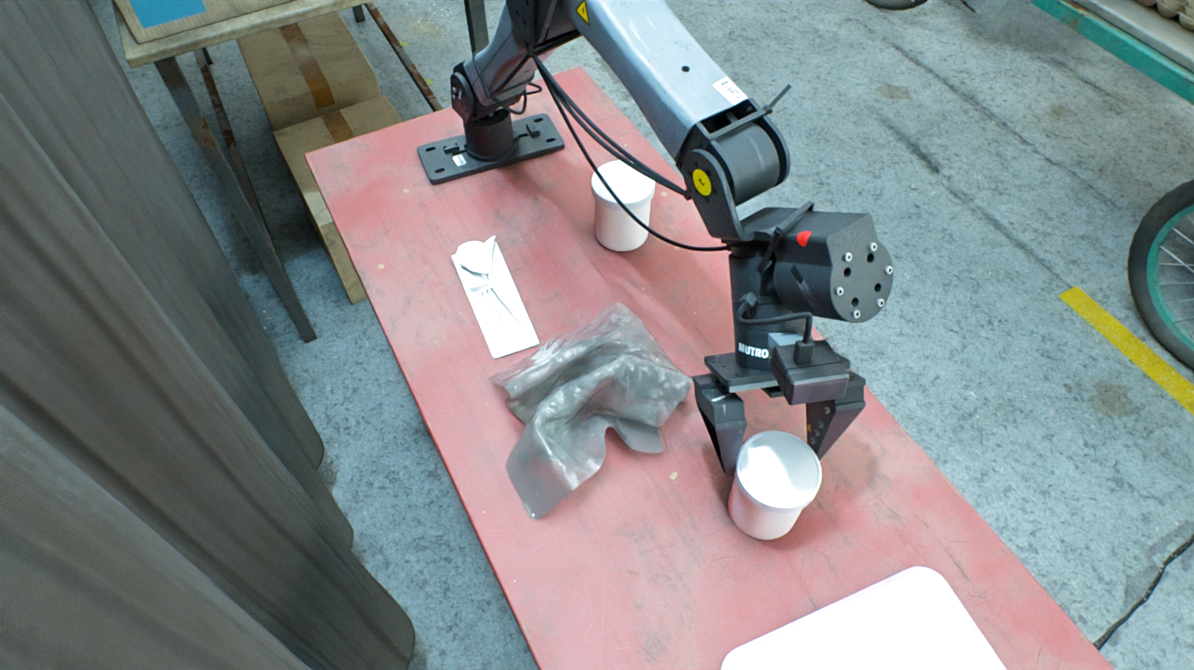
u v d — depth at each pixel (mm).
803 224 524
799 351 517
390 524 1471
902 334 1748
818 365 524
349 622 917
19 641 217
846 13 2574
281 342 1735
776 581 665
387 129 1041
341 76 1904
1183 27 1456
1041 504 1493
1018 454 1560
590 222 932
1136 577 1403
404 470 1541
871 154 2130
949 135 2181
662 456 739
